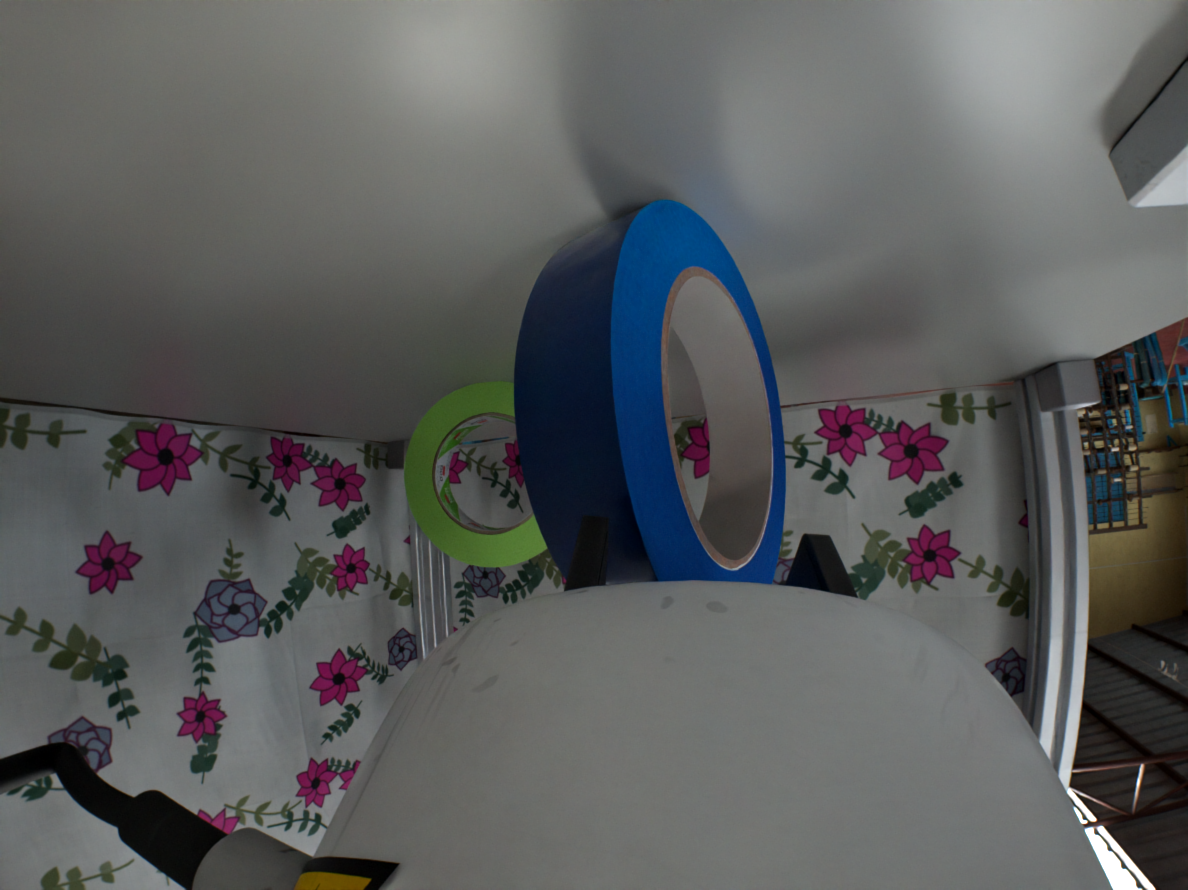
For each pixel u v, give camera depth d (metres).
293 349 0.204
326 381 0.266
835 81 0.066
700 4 0.054
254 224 0.103
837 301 0.174
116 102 0.053
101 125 0.056
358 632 0.500
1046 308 0.159
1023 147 0.071
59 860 0.179
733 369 0.149
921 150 0.081
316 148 0.081
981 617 0.320
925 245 0.123
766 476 0.142
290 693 0.412
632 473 0.073
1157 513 3.814
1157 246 0.091
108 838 0.215
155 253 0.104
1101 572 4.198
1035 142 0.068
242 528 0.385
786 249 0.134
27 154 0.054
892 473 0.385
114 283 0.113
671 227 0.099
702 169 0.098
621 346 0.075
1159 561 3.734
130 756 0.258
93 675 0.245
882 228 0.116
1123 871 1.341
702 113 0.079
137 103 0.055
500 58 0.065
